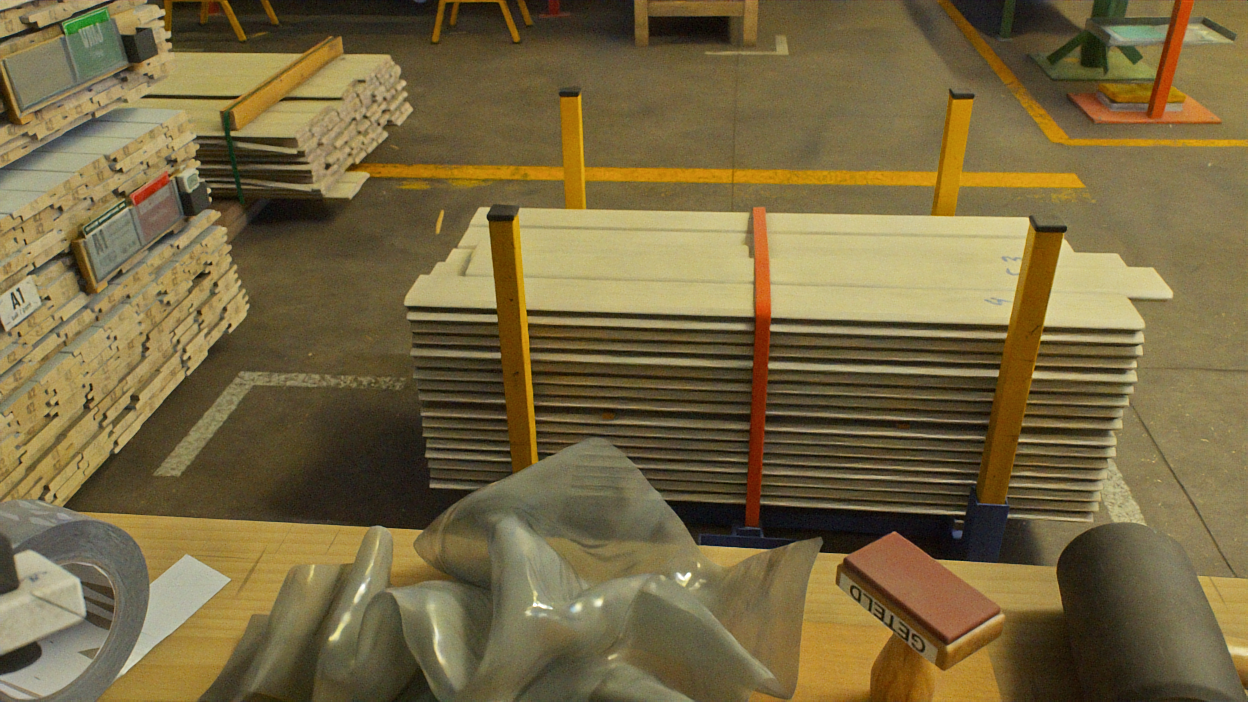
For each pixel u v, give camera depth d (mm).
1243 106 4163
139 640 496
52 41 1811
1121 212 3235
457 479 1887
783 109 4316
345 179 3336
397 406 2341
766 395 1711
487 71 4998
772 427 1735
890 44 5267
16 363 1782
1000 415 1583
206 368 2515
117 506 2042
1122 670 403
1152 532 463
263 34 5835
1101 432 1689
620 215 2120
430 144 4020
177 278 2258
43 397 1835
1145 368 2406
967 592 400
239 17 6268
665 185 3555
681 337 1667
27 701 433
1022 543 1878
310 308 2789
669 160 3786
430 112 4406
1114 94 4126
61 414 1893
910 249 1877
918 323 1620
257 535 565
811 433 1745
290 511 2013
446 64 5139
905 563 416
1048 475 1718
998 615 395
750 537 1805
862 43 5304
